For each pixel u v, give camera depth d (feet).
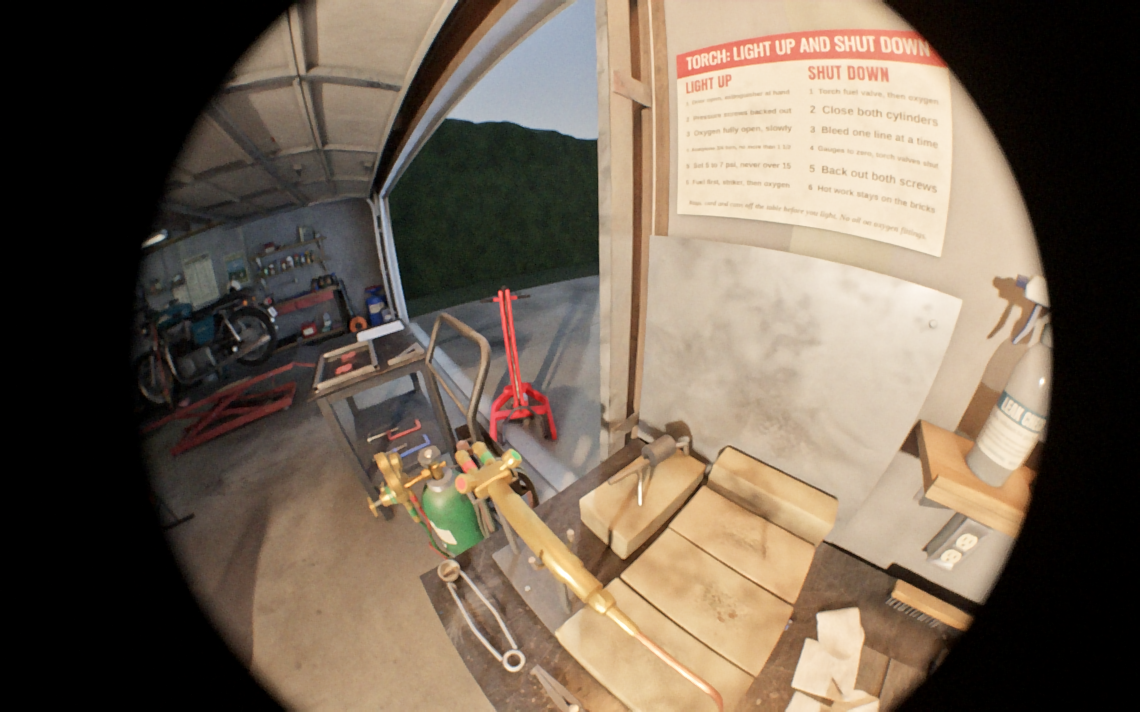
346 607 2.680
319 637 2.105
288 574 2.768
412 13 1.548
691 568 1.128
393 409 5.875
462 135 18.049
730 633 0.824
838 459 1.158
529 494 2.335
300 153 4.146
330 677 1.669
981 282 0.512
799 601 1.002
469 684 2.174
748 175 1.129
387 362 3.905
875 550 1.053
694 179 1.336
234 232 7.901
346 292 12.925
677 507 1.621
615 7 0.905
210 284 7.580
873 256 0.856
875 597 0.859
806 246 1.070
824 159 0.849
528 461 5.946
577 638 0.870
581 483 1.891
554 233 27.547
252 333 6.061
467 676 2.265
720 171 1.219
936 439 0.698
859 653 0.639
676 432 1.982
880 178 0.708
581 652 0.817
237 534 2.942
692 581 1.068
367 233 13.548
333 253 12.513
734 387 1.544
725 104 1.042
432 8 1.552
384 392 8.321
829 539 1.251
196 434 5.024
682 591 1.031
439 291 21.679
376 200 11.348
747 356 1.431
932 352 0.724
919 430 0.794
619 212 1.452
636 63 1.242
